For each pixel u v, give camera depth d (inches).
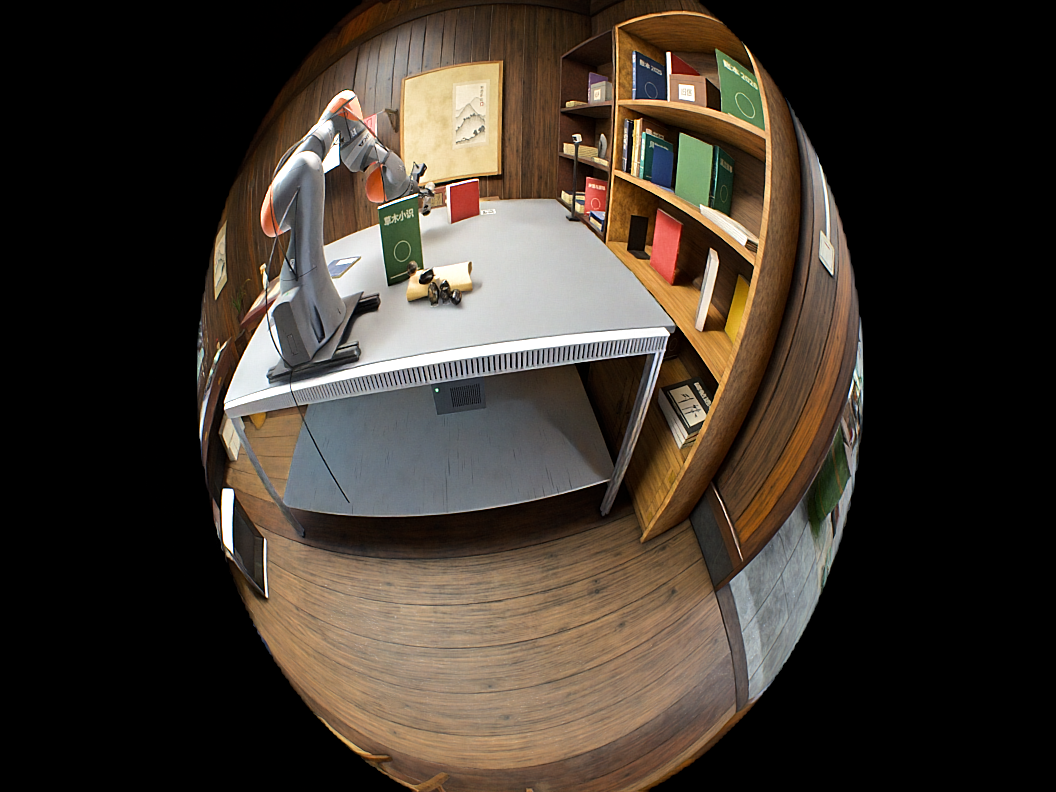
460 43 47.19
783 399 23.62
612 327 26.16
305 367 19.38
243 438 21.21
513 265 34.75
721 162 23.31
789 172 10.58
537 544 46.55
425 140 62.98
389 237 28.66
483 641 34.20
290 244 15.33
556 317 26.80
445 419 52.09
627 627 35.18
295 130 36.42
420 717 21.84
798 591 21.41
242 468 39.68
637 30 22.43
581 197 70.79
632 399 47.82
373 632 30.73
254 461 24.07
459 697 26.61
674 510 40.85
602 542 46.37
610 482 44.76
